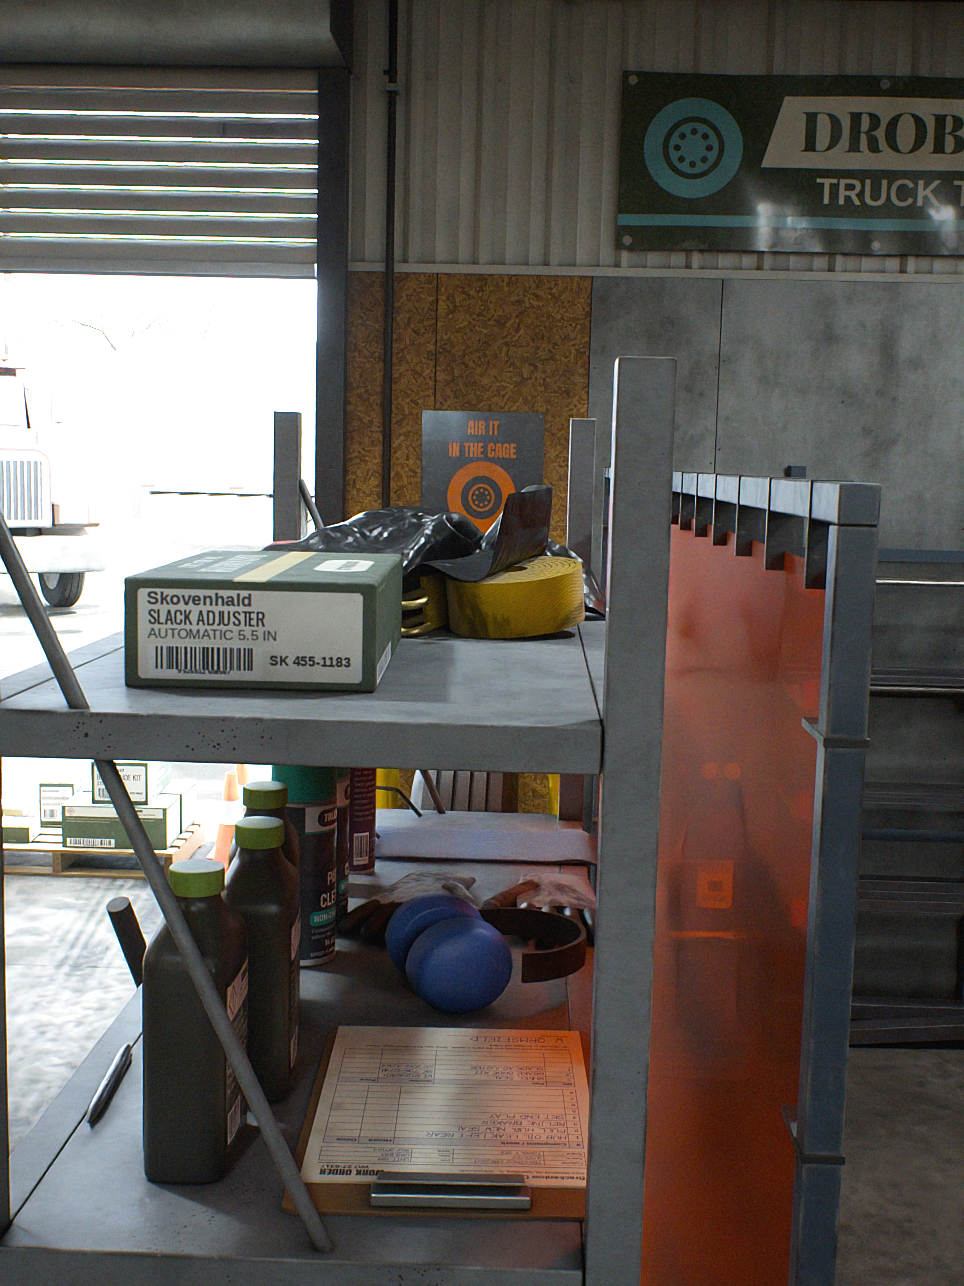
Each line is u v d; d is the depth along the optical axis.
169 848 6.302
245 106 4.536
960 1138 4.000
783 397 4.660
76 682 0.887
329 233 4.559
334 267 4.572
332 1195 0.989
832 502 0.861
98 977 5.063
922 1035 4.589
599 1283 0.908
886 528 4.702
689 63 4.558
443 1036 1.262
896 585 4.298
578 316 4.650
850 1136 3.995
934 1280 3.293
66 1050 4.439
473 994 1.311
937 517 4.692
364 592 0.961
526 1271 0.911
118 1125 1.091
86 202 4.589
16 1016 4.696
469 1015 1.325
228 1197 0.990
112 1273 0.920
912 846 4.832
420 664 1.113
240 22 4.185
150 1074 0.995
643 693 0.860
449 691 0.986
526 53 4.570
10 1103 4.070
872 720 4.783
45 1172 1.019
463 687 1.005
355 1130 1.081
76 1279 0.921
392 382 4.695
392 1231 0.951
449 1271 0.912
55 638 0.883
